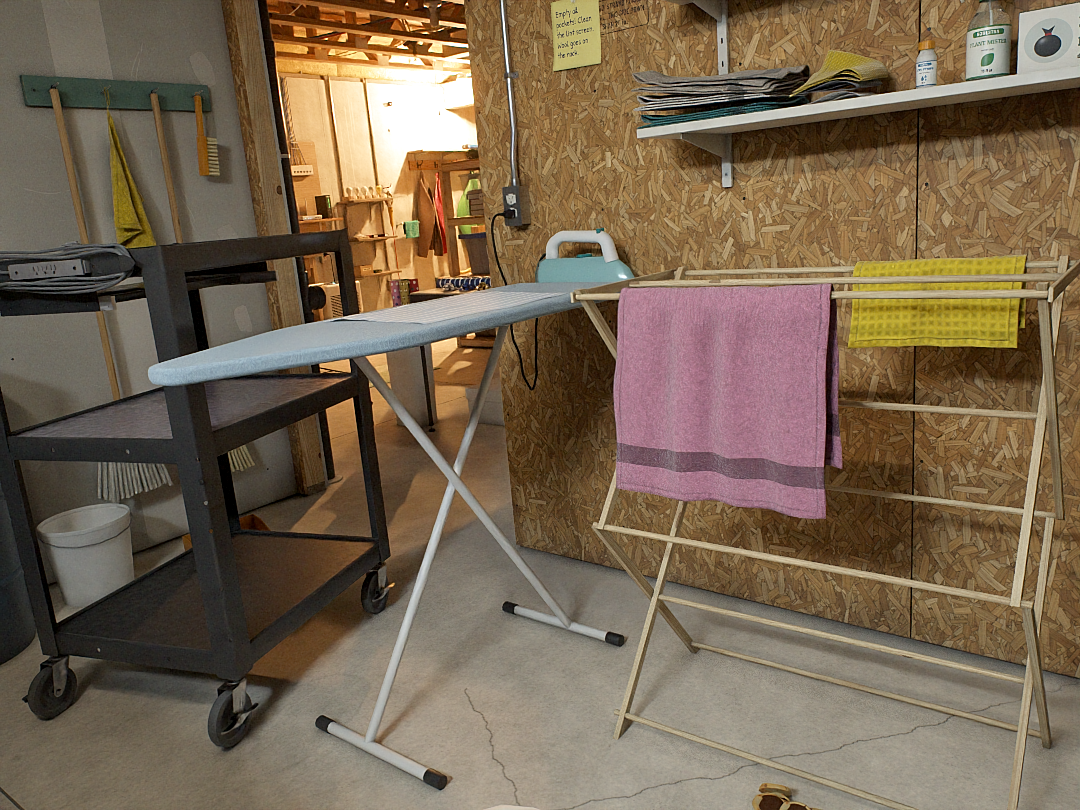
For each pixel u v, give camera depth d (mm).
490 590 2479
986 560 1858
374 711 1785
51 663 1999
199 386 1709
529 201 2417
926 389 1856
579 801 1574
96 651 1948
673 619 1937
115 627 2007
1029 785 1515
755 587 2240
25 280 1750
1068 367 1678
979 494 1836
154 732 1912
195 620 2006
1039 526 1776
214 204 3126
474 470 3642
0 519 2298
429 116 8410
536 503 2669
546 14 2242
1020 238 1679
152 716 1977
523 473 2675
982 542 1855
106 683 2143
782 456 1369
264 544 2456
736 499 1441
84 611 2105
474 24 2396
